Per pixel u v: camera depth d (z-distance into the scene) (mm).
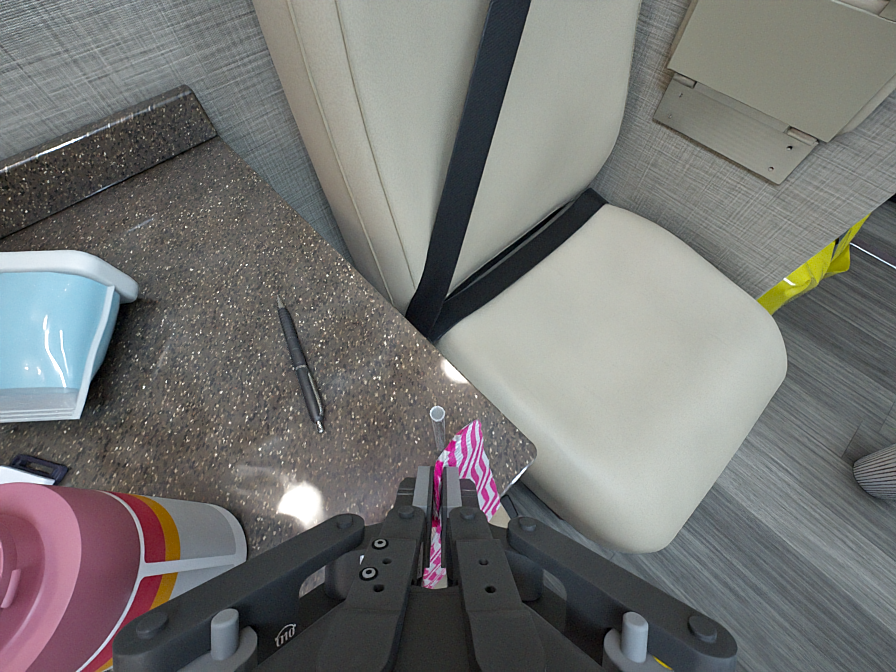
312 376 323
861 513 948
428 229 479
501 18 385
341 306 355
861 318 1209
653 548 535
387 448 296
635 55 631
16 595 132
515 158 549
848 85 459
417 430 303
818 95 483
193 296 359
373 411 309
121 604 161
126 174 426
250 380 321
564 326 654
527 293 666
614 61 560
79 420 305
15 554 135
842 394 1091
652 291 687
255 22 433
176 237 392
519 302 658
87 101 381
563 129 587
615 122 635
